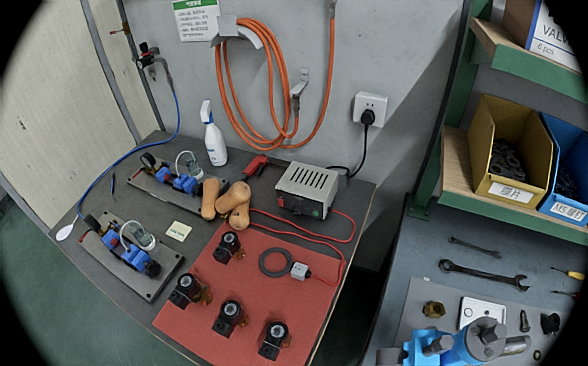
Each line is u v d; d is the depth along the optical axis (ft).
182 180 2.820
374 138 2.572
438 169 2.161
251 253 2.303
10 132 1.951
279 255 2.275
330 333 4.024
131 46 2.861
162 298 2.012
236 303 1.722
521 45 0.846
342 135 2.717
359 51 2.039
